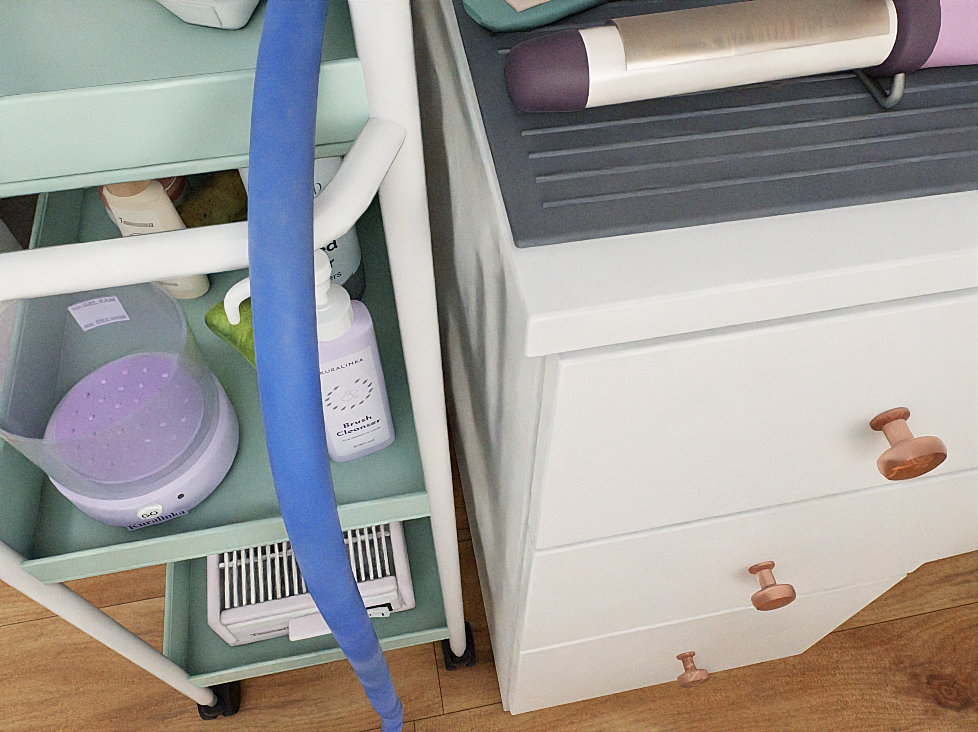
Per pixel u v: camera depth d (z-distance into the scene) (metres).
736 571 0.507
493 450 0.511
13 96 0.228
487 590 0.821
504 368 0.386
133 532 0.519
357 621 0.326
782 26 0.252
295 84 0.215
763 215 0.256
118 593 0.945
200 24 0.297
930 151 0.272
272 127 0.210
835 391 0.314
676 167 0.266
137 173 0.256
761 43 0.252
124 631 0.612
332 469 0.546
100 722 0.864
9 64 0.285
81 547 0.513
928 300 0.273
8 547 0.466
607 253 0.249
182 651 0.764
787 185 0.262
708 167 0.266
